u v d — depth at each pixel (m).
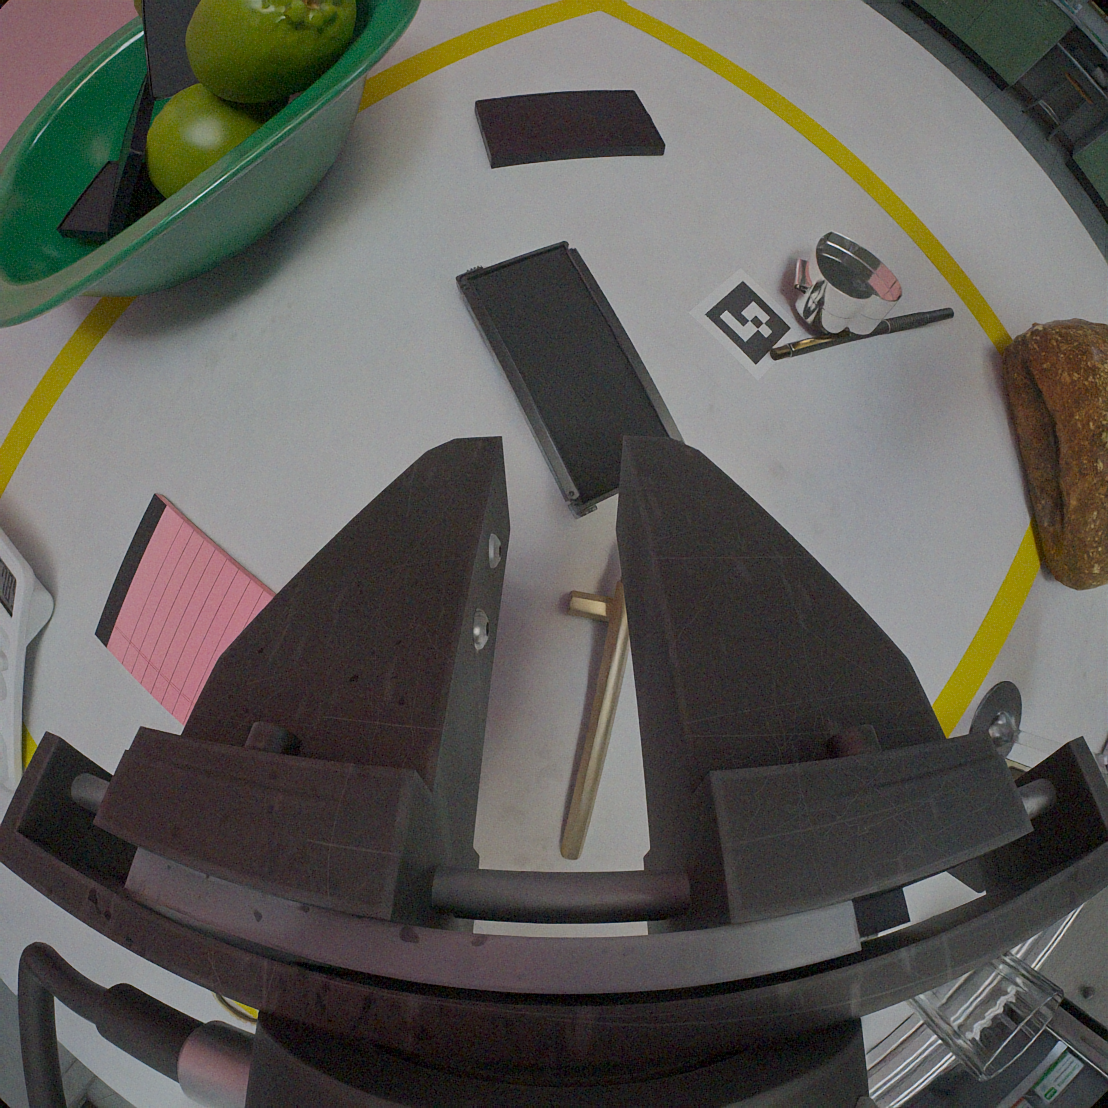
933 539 0.178
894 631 0.175
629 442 0.090
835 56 0.192
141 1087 0.130
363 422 0.163
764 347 0.174
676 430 0.162
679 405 0.171
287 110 0.087
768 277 0.176
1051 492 0.167
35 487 0.150
